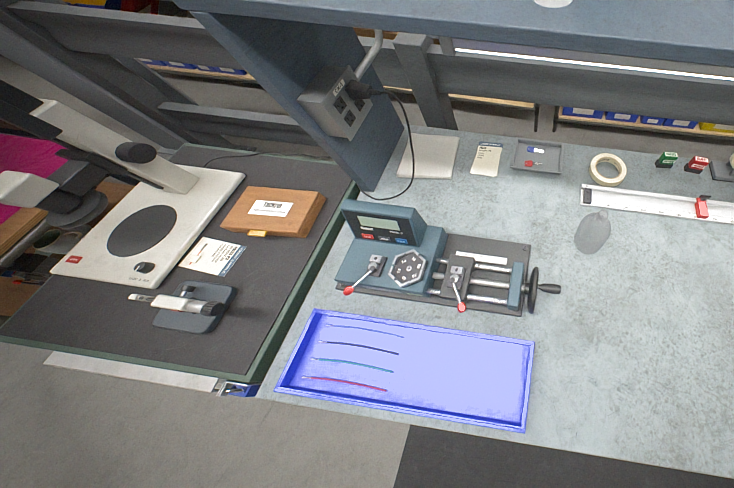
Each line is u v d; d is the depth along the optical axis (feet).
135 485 3.655
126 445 3.850
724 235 2.600
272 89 1.660
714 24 1.199
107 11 3.480
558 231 2.574
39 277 2.824
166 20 3.416
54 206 1.909
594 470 3.829
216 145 5.867
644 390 1.970
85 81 4.681
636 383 1.990
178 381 2.049
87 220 2.012
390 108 2.834
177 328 2.032
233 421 4.011
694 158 2.818
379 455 3.869
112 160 2.117
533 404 1.912
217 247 2.407
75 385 4.173
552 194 2.776
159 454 3.813
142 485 3.657
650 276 2.385
